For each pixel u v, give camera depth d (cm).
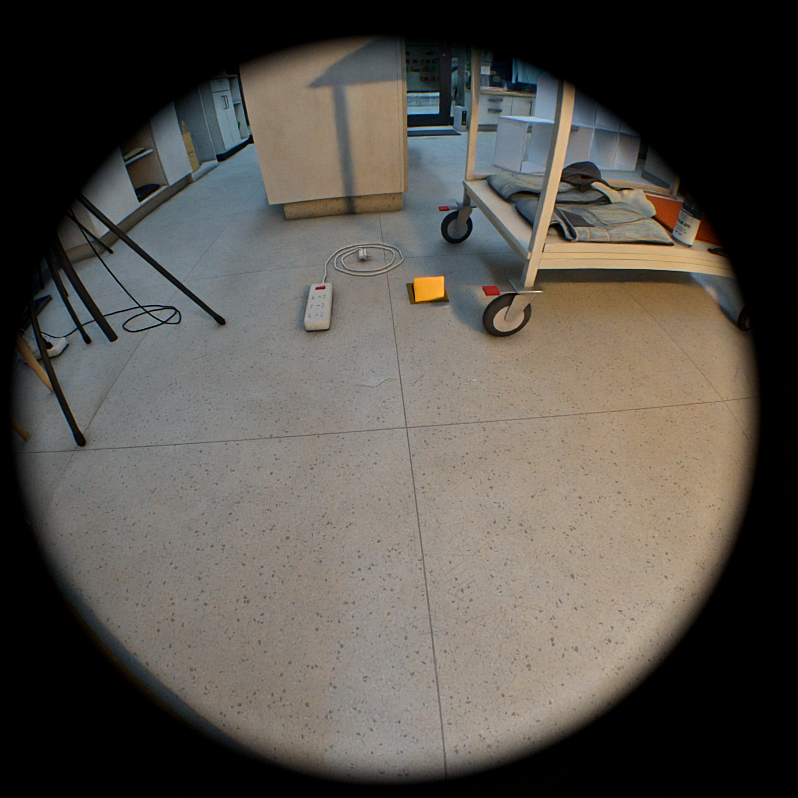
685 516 52.2
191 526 56.8
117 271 136.9
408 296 102.9
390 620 46.1
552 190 59.0
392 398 74.7
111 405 78.5
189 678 40.9
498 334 85.8
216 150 300.8
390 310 98.2
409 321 94.0
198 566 52.0
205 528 56.5
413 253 123.2
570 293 100.6
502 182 95.9
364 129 128.1
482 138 307.0
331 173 141.1
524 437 65.8
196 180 252.4
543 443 64.6
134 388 82.2
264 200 186.2
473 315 94.4
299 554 53.1
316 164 137.6
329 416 72.2
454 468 62.1
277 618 46.7
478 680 40.2
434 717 37.7
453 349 84.9
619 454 61.7
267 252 132.4
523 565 49.9
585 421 67.5
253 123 122.3
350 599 48.2
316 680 41.2
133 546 54.3
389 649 43.5
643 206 87.9
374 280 110.8
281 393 77.7
